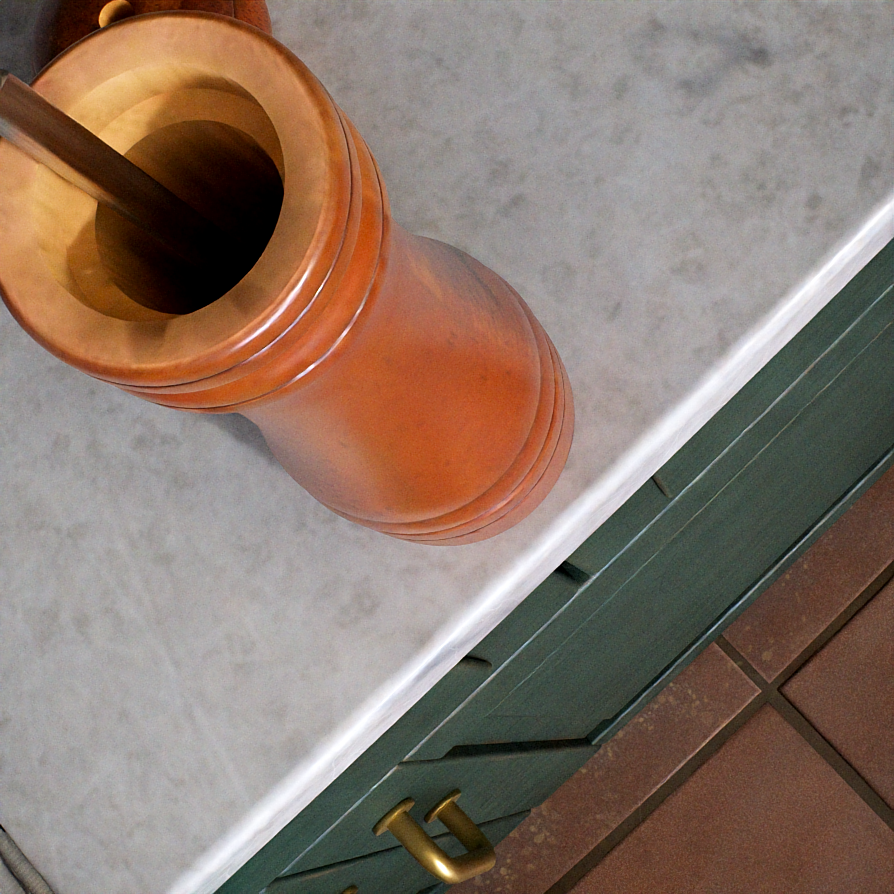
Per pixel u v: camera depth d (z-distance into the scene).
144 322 0.227
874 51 0.414
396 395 0.300
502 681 0.663
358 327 0.249
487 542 0.416
